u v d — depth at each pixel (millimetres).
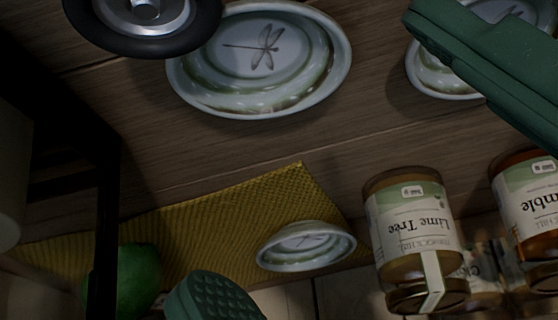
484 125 445
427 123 431
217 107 339
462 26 134
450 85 359
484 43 129
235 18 295
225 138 410
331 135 427
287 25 306
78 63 323
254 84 344
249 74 337
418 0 144
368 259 684
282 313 709
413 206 466
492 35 129
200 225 525
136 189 457
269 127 406
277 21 302
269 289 726
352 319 684
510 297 648
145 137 395
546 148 139
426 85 348
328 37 310
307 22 303
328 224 538
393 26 332
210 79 331
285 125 406
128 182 445
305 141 429
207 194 481
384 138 441
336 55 318
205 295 162
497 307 649
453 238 465
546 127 117
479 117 434
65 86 338
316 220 553
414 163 485
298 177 475
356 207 548
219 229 537
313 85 341
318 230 521
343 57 313
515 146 483
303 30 310
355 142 441
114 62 327
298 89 346
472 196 562
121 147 402
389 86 383
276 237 529
